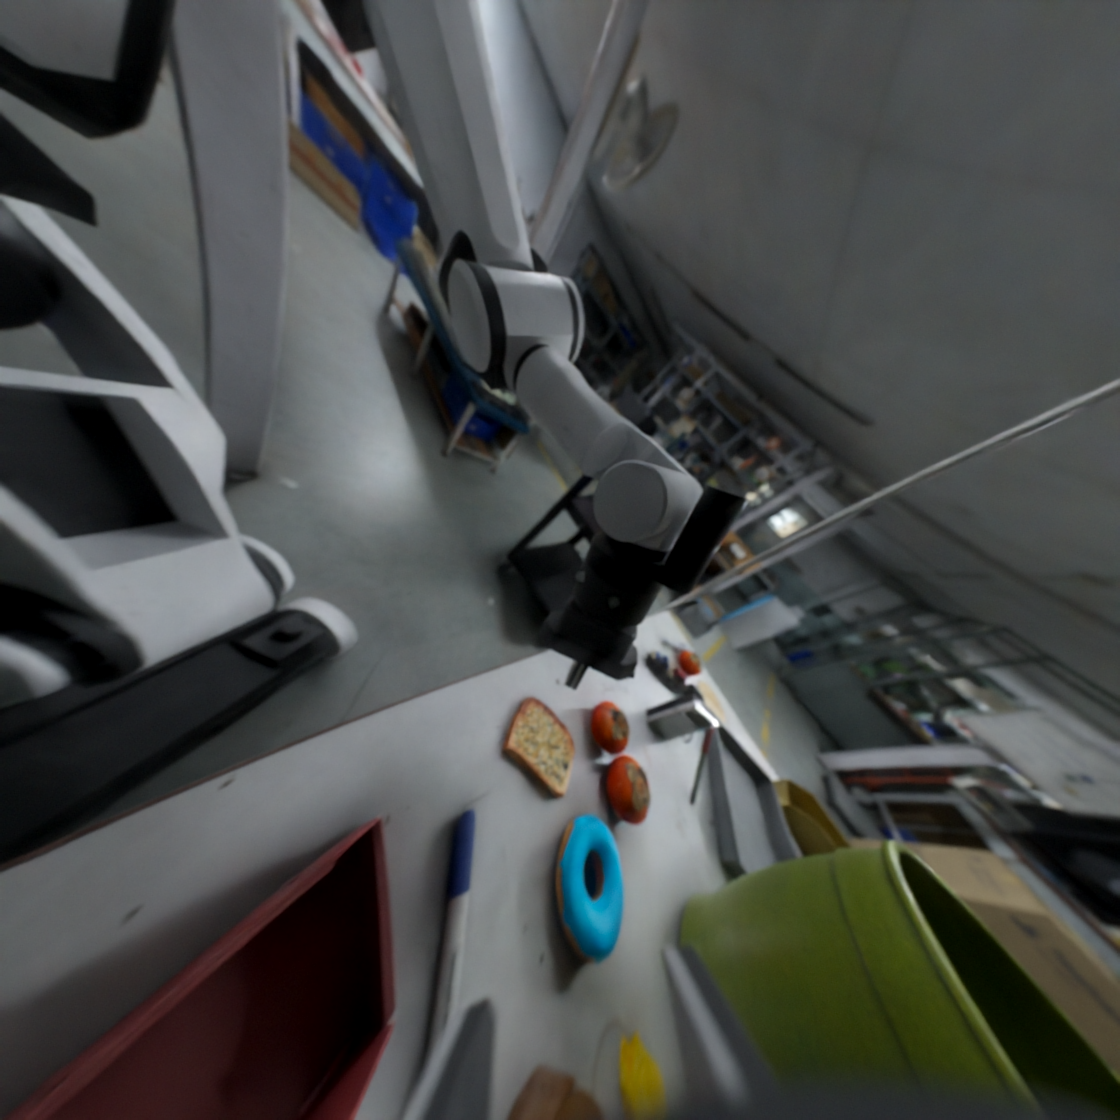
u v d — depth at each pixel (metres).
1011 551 2.714
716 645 3.636
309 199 2.978
